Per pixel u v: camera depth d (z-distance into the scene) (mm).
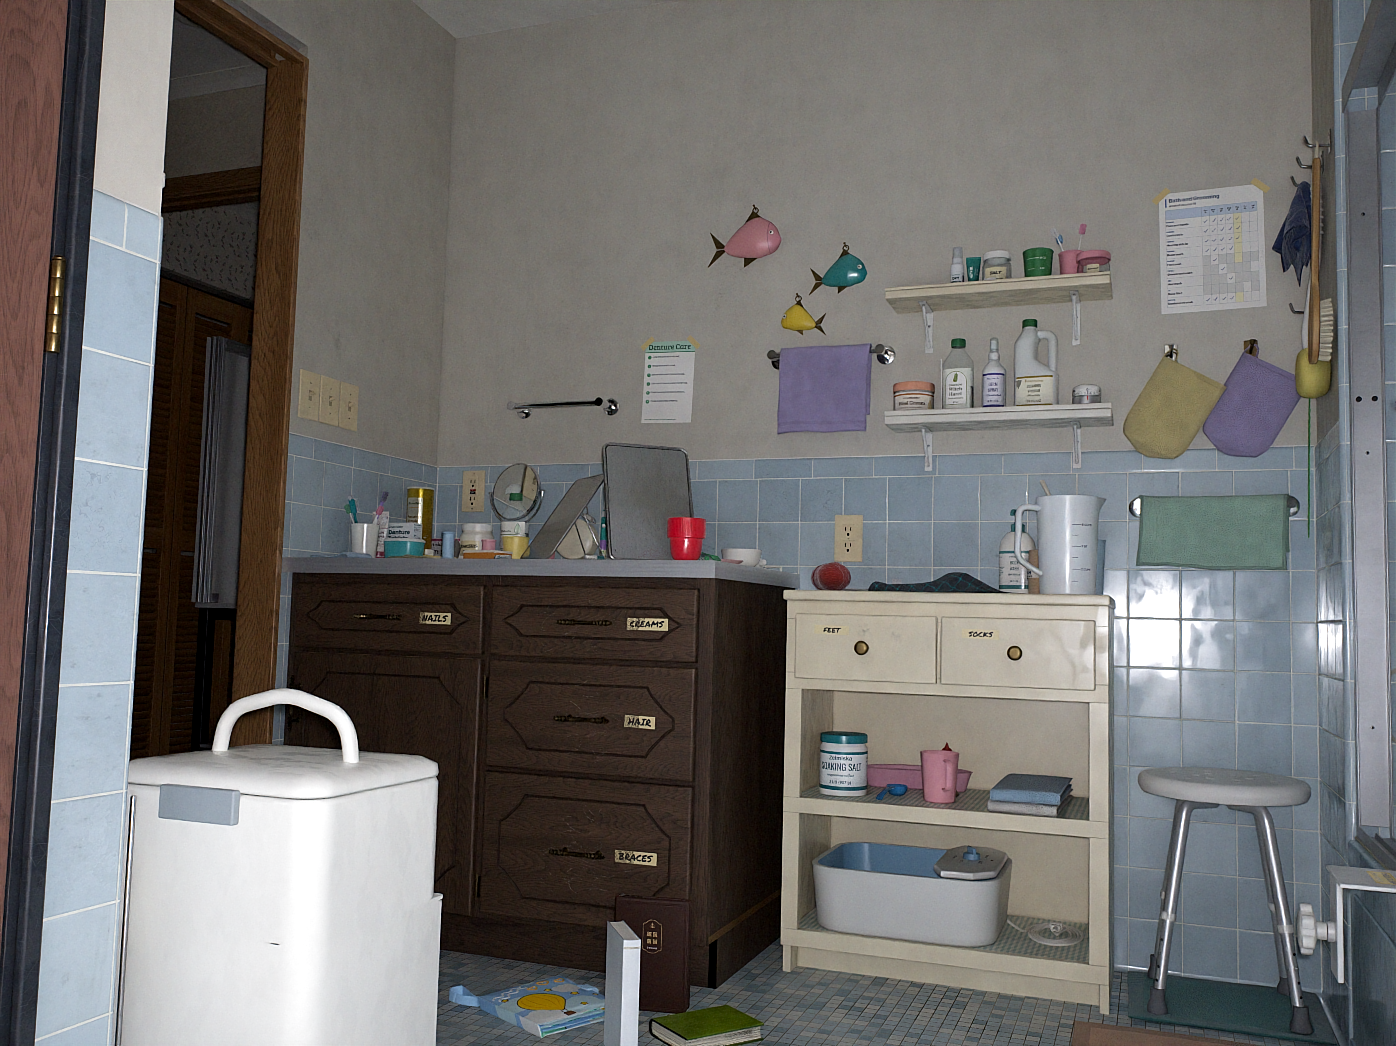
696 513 3071
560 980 2338
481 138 3406
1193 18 2745
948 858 2574
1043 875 2691
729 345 3083
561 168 3304
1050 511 2478
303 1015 1212
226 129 3738
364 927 1290
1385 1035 1803
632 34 3260
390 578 2692
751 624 2635
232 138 3726
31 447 1115
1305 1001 2410
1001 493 2804
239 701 1404
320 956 1225
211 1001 1240
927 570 2850
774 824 2789
